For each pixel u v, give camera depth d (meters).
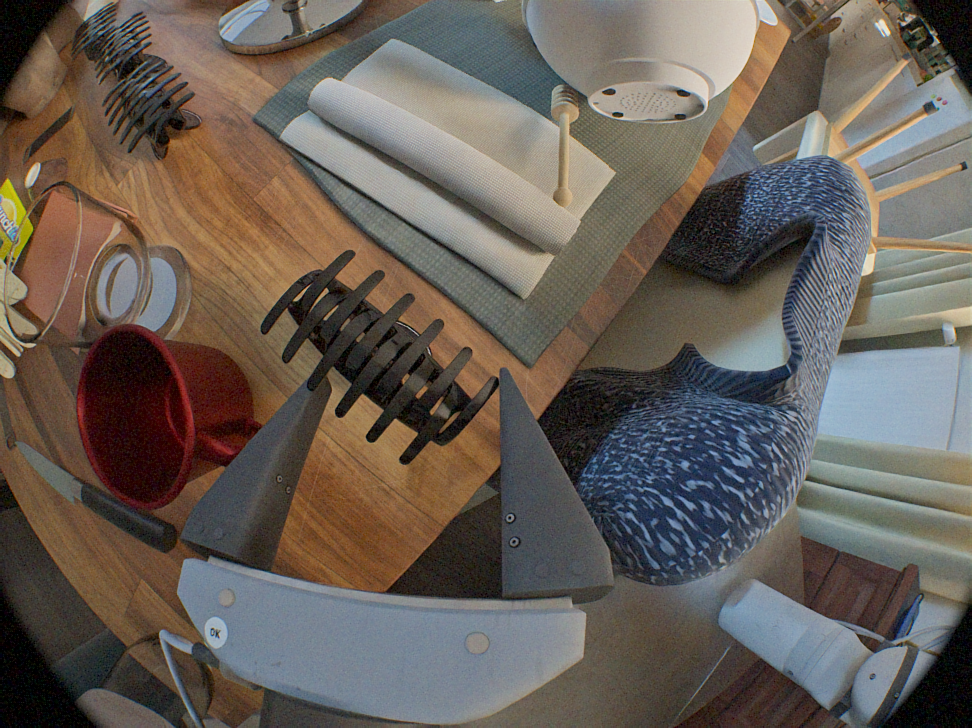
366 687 0.058
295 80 0.207
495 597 0.949
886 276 0.859
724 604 0.369
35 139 0.146
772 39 0.339
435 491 0.212
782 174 0.276
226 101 0.200
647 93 0.176
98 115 0.171
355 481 0.204
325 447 0.202
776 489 0.164
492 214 0.209
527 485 0.114
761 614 0.306
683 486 0.187
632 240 0.246
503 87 0.236
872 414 0.776
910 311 0.719
